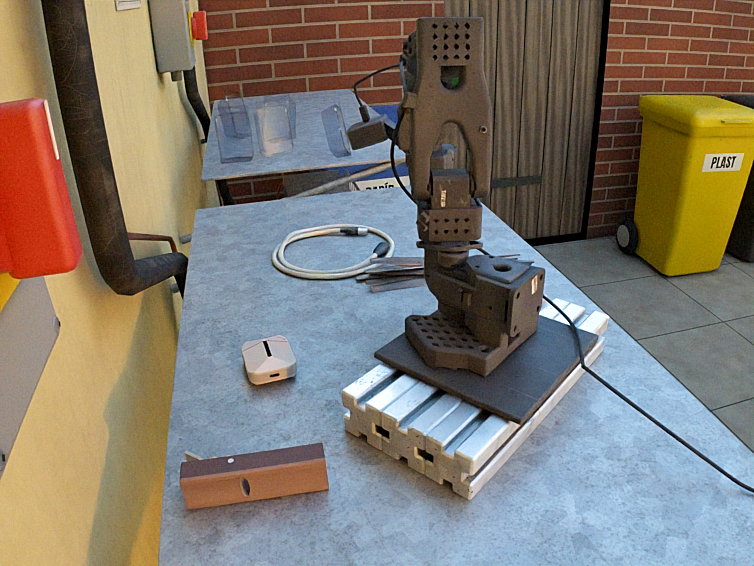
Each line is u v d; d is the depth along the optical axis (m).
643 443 0.437
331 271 0.699
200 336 0.588
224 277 0.704
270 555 0.356
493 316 0.442
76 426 0.412
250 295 0.663
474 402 0.423
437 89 0.438
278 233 0.822
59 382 0.393
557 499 0.393
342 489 0.407
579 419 0.466
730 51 3.065
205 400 0.497
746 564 0.330
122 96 0.722
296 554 0.357
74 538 0.363
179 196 1.203
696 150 2.556
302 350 0.563
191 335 0.590
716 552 0.342
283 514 0.387
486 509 0.388
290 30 2.484
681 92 3.109
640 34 2.891
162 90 1.100
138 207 0.763
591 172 3.232
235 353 0.560
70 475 0.381
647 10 2.838
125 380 0.579
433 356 0.452
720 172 2.648
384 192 0.966
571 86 2.999
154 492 0.617
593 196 3.274
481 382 0.439
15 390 0.181
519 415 0.404
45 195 0.162
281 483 0.396
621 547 0.353
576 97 3.035
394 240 0.791
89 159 0.426
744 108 2.566
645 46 2.930
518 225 3.306
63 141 0.465
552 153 3.152
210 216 0.890
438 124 0.448
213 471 0.382
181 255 0.822
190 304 0.647
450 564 0.349
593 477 0.409
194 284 0.690
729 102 2.686
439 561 0.352
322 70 2.600
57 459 0.363
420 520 0.381
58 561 0.327
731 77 3.145
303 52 2.543
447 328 0.474
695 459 0.418
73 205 0.479
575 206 3.345
